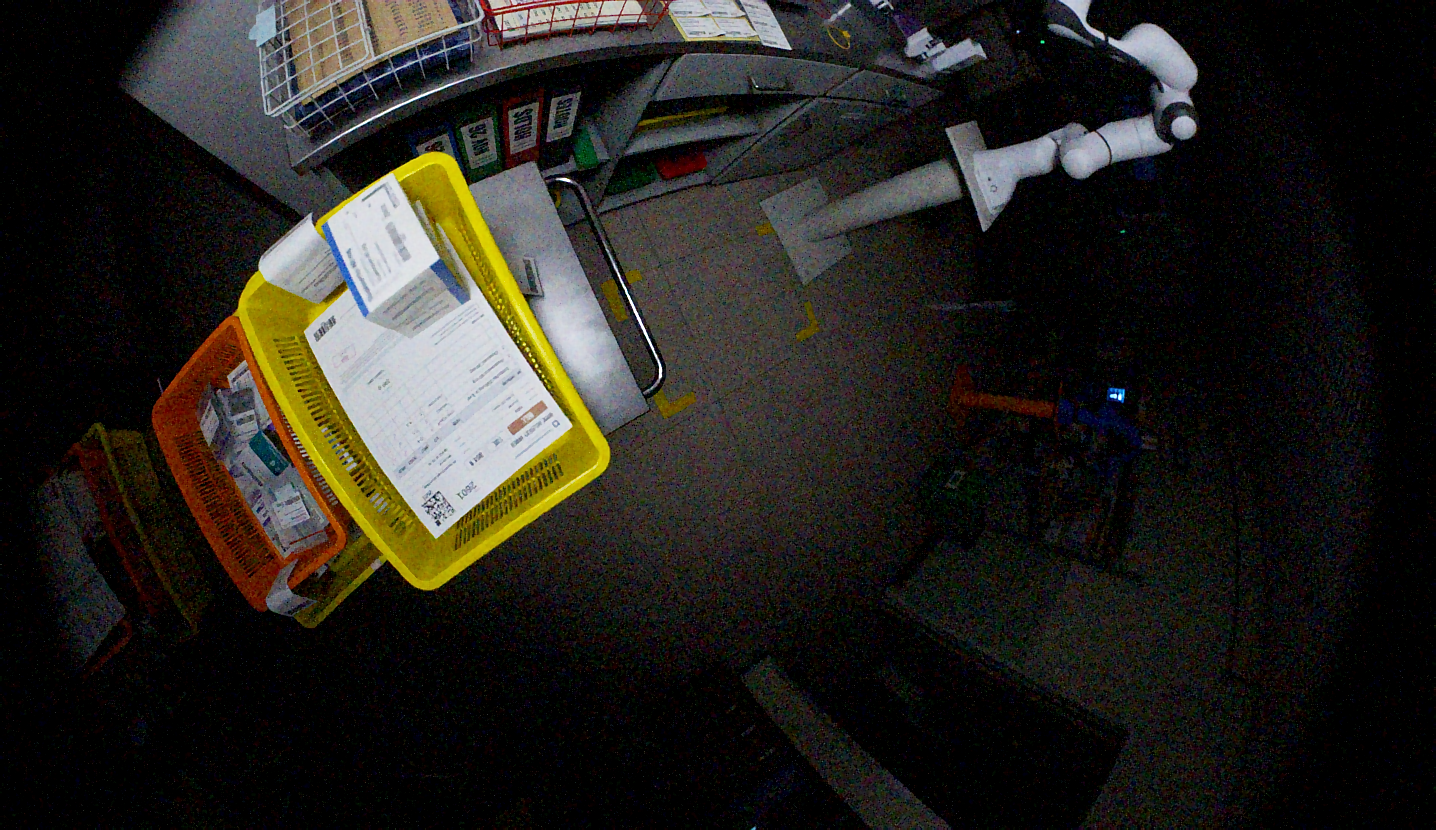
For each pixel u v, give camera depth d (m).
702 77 0.469
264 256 0.132
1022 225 2.062
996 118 2.668
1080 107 1.863
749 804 0.975
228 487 0.233
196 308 0.443
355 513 0.205
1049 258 3.890
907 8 0.552
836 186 1.613
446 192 0.222
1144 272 3.273
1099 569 1.515
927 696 2.973
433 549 0.276
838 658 2.393
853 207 1.232
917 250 2.006
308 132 0.172
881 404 2.019
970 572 2.189
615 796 0.861
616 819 0.760
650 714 1.654
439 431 0.257
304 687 0.767
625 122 0.588
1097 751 0.800
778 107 0.784
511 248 0.441
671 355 1.379
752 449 1.629
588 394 0.535
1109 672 0.987
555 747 1.288
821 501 1.908
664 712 1.541
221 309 0.517
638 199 1.119
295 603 0.241
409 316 0.205
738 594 1.756
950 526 2.336
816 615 2.112
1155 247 2.842
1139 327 2.772
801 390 1.704
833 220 1.354
